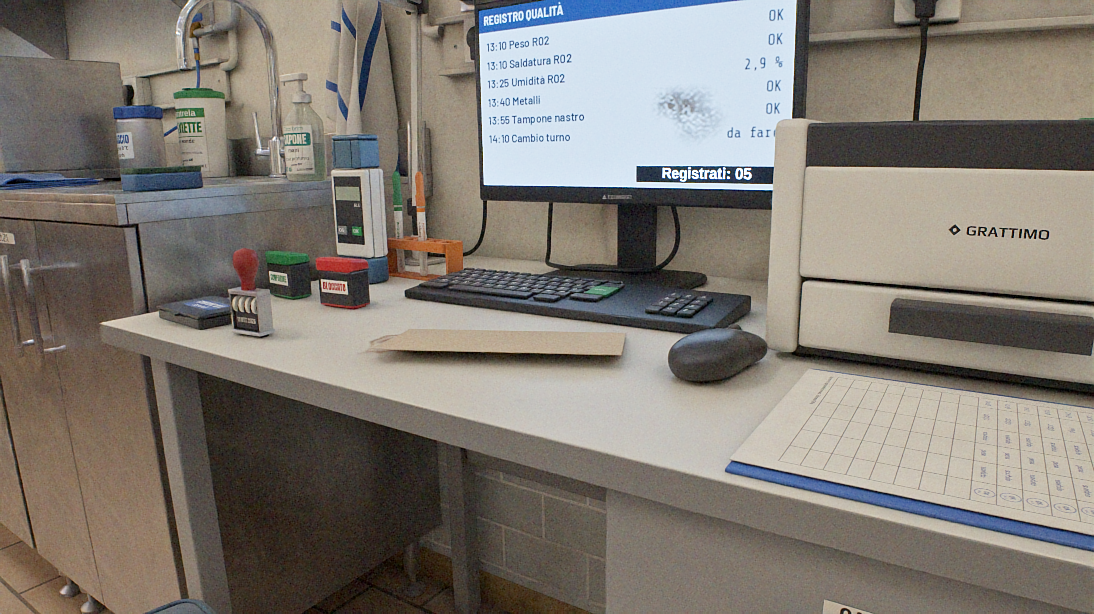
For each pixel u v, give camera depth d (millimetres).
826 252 599
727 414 510
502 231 1291
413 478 1436
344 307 888
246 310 743
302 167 1162
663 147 934
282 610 1189
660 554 477
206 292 1016
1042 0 775
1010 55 814
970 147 525
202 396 1028
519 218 1264
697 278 987
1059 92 793
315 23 1462
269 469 1141
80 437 1128
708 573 459
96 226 951
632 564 492
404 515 1425
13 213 1078
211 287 1022
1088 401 516
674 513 465
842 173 580
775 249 624
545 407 531
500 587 1462
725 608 457
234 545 1098
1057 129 491
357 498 1312
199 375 1020
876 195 568
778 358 645
